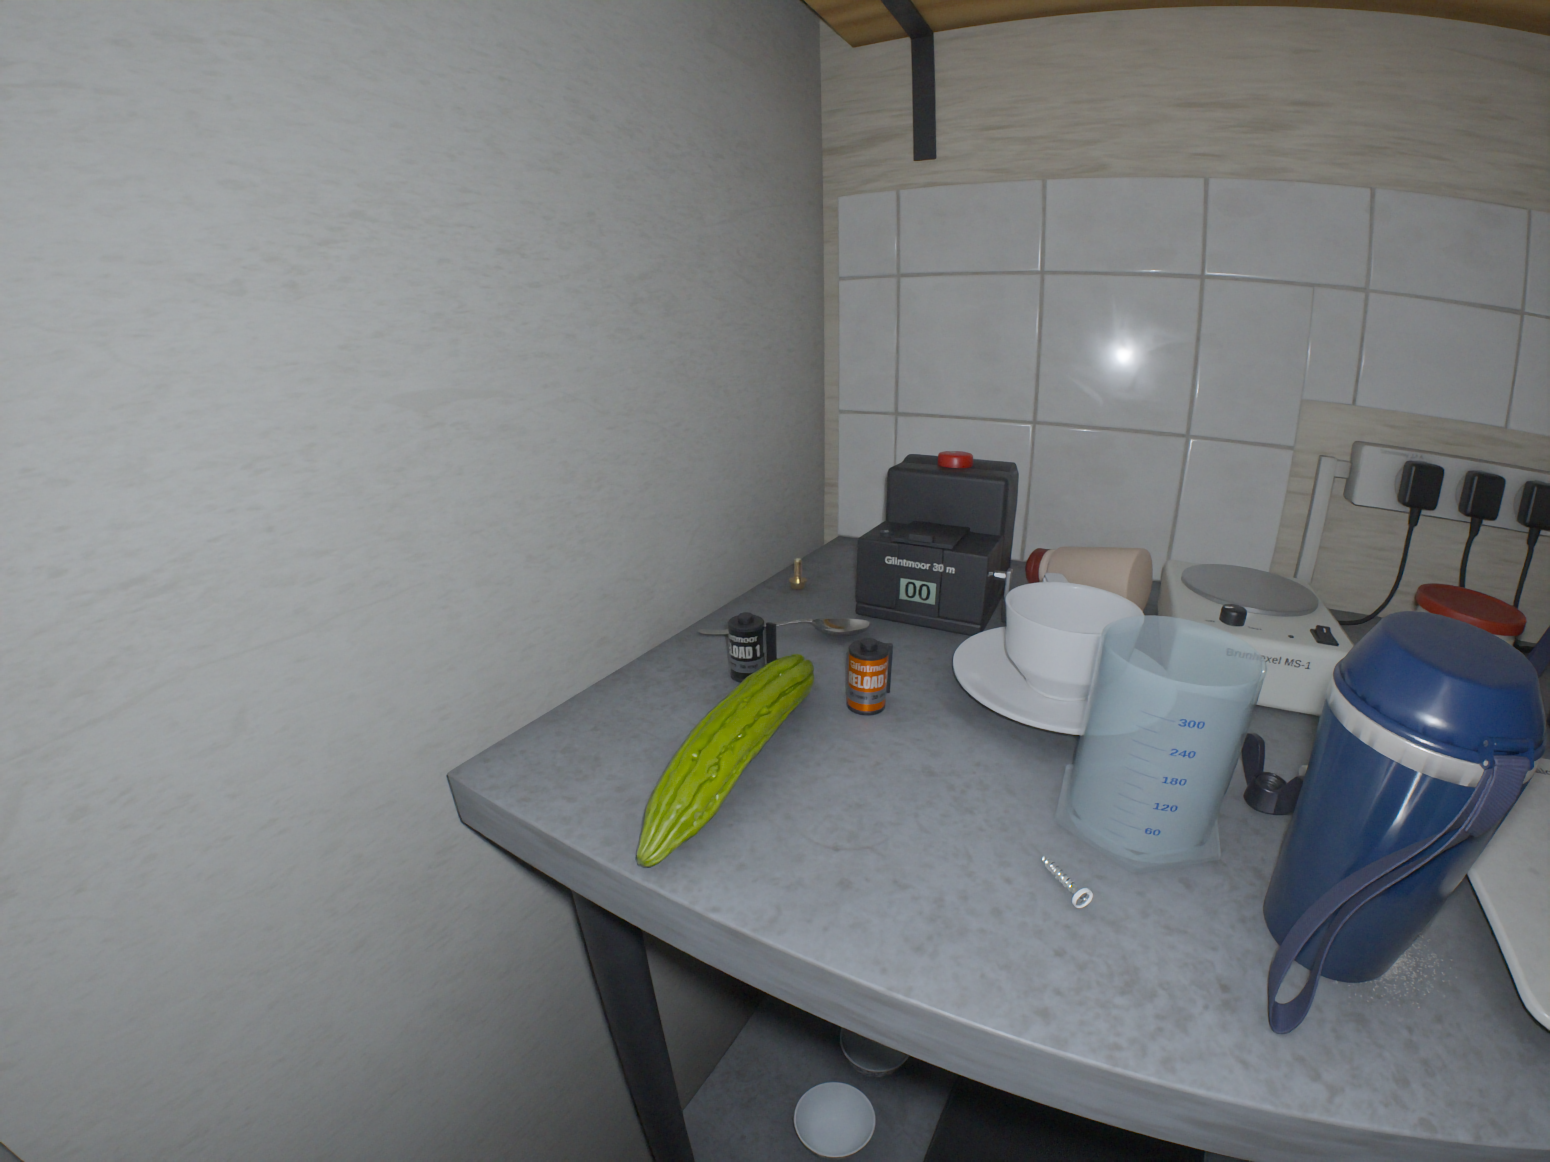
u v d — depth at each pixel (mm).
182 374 207
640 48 386
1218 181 458
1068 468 614
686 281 485
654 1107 455
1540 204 310
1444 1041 139
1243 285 477
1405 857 141
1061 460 615
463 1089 383
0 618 156
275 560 257
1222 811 280
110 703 196
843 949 228
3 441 151
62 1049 162
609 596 469
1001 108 534
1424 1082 129
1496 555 415
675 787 285
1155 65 451
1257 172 441
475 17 277
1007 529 534
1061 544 641
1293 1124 137
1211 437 534
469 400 338
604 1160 557
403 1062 336
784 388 649
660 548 514
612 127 384
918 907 246
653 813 277
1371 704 163
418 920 347
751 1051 668
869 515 746
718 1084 626
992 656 435
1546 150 290
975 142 559
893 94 580
